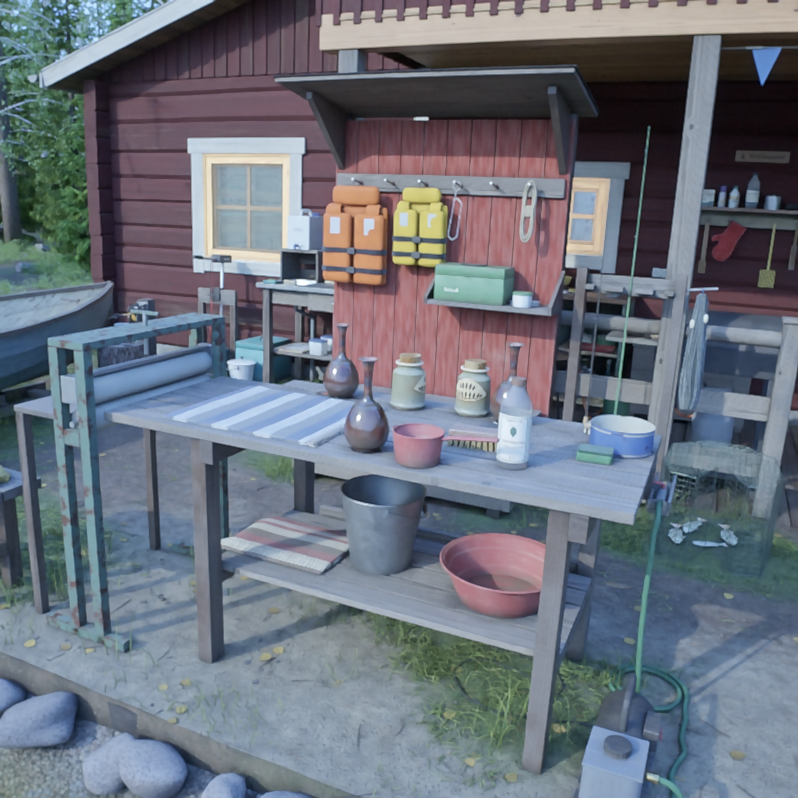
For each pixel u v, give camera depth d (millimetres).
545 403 3956
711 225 5559
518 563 2405
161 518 3512
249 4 5943
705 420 4223
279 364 6300
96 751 2113
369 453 2043
